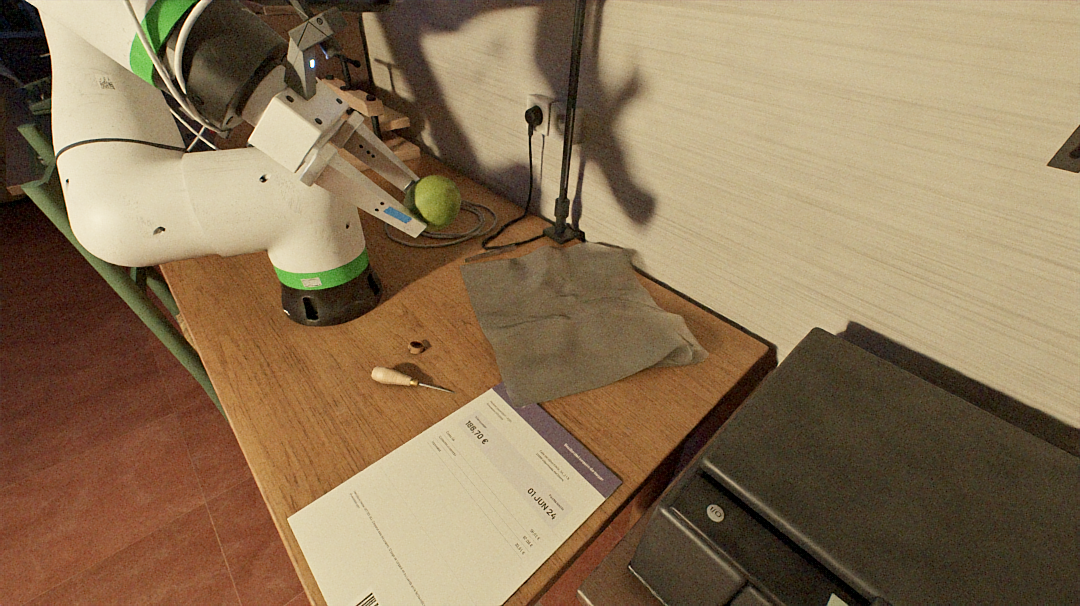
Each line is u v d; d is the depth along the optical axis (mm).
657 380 624
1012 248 467
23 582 1014
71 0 299
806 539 333
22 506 1145
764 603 316
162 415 1385
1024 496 370
